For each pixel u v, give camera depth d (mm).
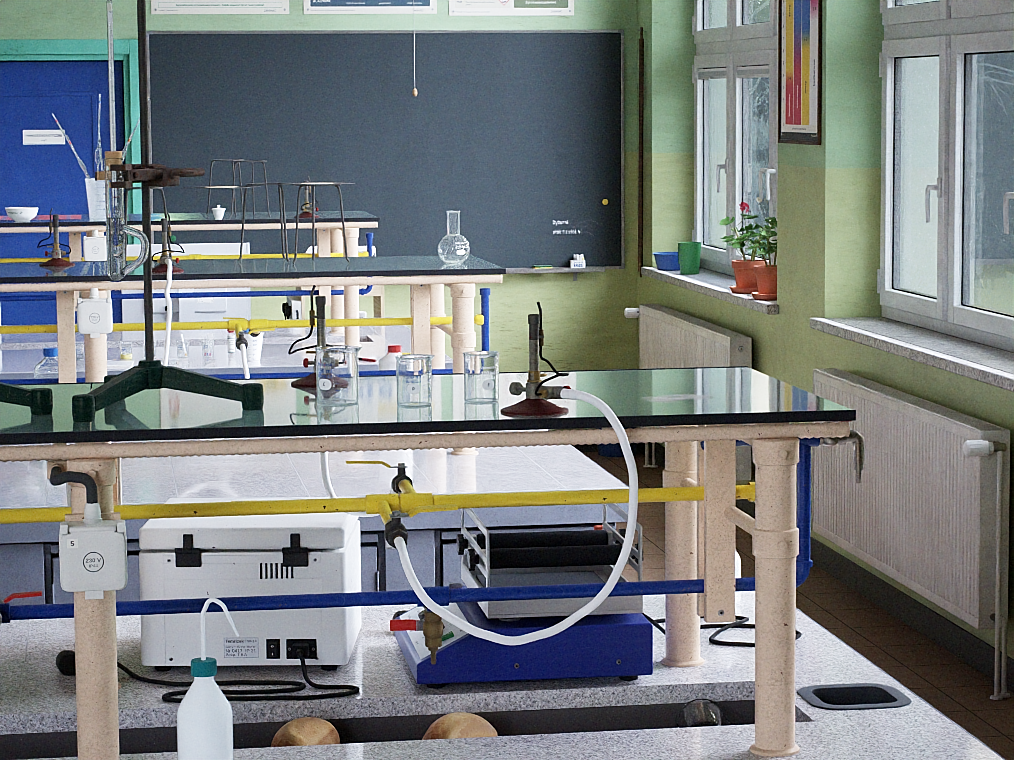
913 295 9207
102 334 6375
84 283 6362
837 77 9513
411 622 3783
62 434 3345
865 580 9146
